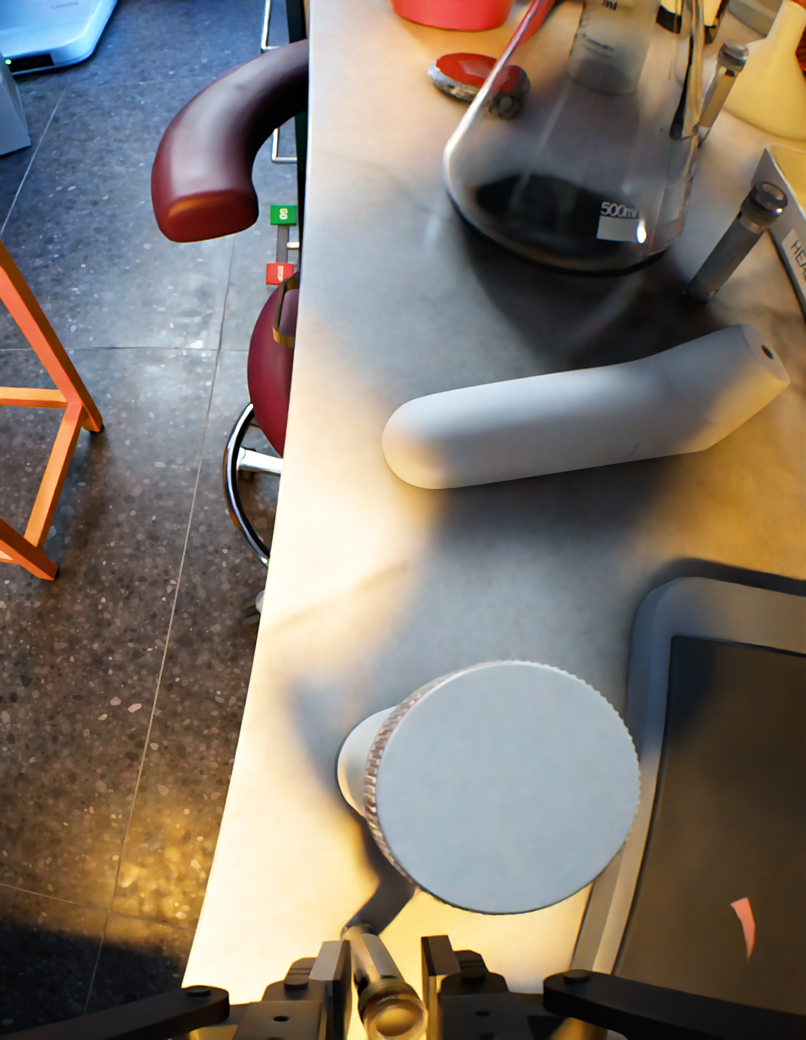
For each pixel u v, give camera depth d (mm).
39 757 1141
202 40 1550
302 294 234
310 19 281
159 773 1080
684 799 140
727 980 121
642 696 156
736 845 131
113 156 1475
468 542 196
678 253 193
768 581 162
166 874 1035
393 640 196
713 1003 59
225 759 1058
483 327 211
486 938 166
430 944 127
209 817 1041
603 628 178
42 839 1104
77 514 1235
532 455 182
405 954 171
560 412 174
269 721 201
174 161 381
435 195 229
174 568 1160
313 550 210
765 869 126
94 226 1418
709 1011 58
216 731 1073
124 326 1316
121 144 1482
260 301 1248
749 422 174
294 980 110
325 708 197
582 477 190
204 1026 103
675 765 143
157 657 1130
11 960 1062
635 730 155
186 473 1197
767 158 161
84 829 1089
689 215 195
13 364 1366
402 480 207
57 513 1247
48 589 1214
